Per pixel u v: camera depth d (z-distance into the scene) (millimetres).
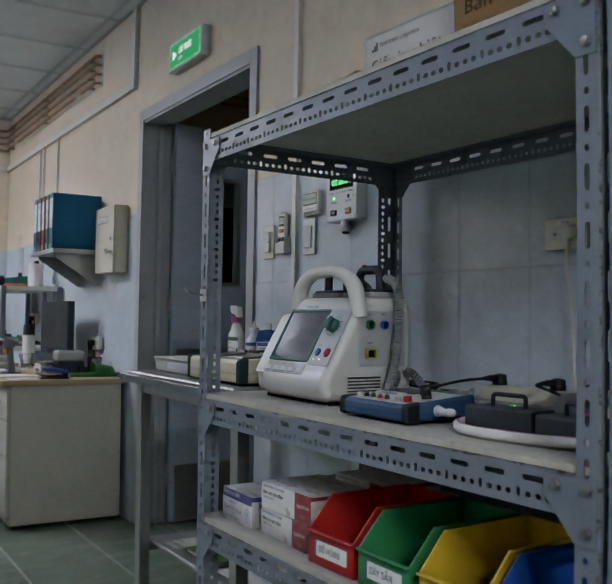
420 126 1865
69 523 4127
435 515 1587
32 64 5385
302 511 1693
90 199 4688
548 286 1940
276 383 1876
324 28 2811
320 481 1838
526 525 1485
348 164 2282
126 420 4298
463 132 1917
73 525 4089
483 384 1931
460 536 1394
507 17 1184
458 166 2139
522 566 1237
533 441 1202
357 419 1520
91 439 4185
